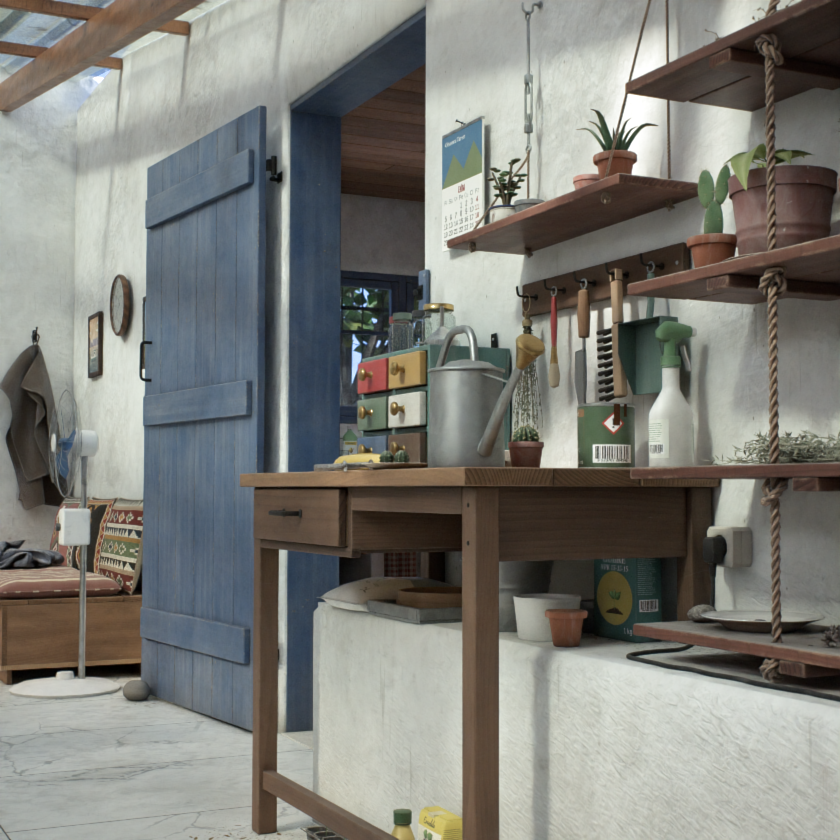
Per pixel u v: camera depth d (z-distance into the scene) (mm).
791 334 2154
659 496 2278
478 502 2110
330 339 4328
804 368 2125
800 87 2109
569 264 2755
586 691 2084
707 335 2346
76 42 5292
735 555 2208
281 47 4339
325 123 4356
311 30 4104
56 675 5082
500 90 3033
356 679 2891
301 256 4297
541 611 2333
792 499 2141
